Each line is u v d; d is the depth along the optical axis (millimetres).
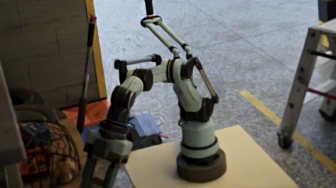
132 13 6745
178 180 2036
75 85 4505
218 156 2046
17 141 848
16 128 887
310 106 4294
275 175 2003
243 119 4223
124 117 1485
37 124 2319
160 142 4002
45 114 2892
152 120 4128
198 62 1842
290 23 5905
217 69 5068
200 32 5942
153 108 4528
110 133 1468
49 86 4442
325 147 3777
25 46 4326
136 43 5850
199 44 5645
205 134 1998
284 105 4349
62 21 4368
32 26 4310
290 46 5362
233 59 5229
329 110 4042
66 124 2432
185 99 1910
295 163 3649
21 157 837
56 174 2094
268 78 4798
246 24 6013
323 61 3627
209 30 5968
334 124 4026
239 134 2275
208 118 2016
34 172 2061
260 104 4403
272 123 4127
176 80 1800
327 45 5188
